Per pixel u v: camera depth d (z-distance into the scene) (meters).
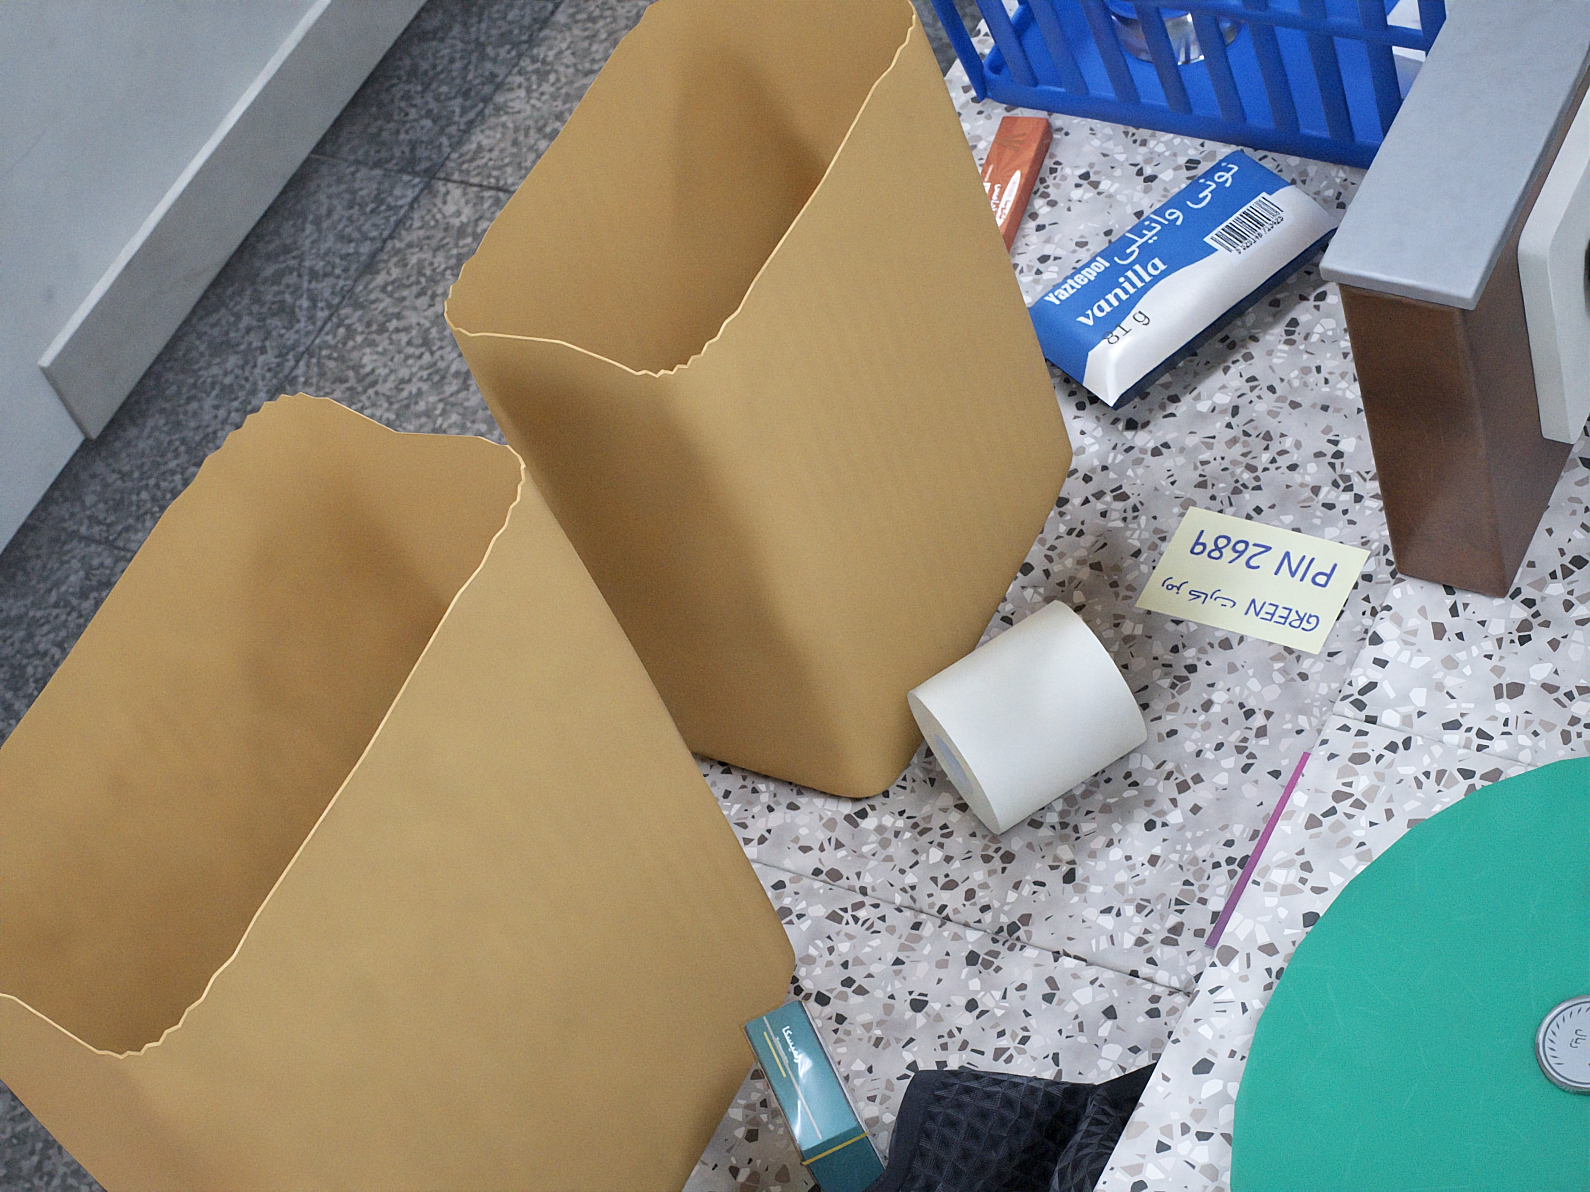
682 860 1.028
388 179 2.550
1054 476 1.215
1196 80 1.346
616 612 1.131
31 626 2.348
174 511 0.951
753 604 1.075
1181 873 1.111
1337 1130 0.808
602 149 1.095
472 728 0.912
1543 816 0.840
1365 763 0.878
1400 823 0.863
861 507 1.087
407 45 2.651
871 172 1.046
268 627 1.007
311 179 2.577
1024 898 1.123
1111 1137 1.006
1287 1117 0.807
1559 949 0.822
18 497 2.410
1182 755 1.142
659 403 0.997
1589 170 0.847
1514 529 0.889
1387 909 0.836
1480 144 0.829
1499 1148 0.792
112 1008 0.981
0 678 2.324
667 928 1.030
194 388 2.459
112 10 2.369
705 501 1.033
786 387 1.026
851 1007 1.114
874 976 1.120
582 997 0.996
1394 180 0.829
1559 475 0.917
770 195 1.189
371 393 2.401
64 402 2.423
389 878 0.890
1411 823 0.862
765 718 1.141
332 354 2.440
